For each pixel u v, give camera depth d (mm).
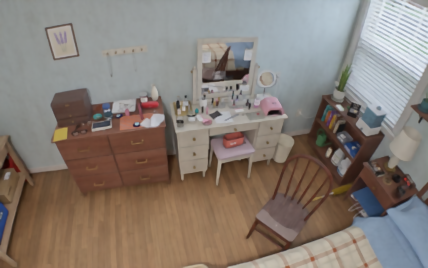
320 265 1389
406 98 1871
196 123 2198
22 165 2240
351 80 2589
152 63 2127
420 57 1665
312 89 2797
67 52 1834
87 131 1918
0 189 1935
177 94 2410
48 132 2292
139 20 1843
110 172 2239
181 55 2146
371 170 1988
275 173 2754
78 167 2084
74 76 1998
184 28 1985
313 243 1542
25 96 1966
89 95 2163
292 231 1753
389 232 1533
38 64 1822
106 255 1943
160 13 1849
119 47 1948
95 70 2022
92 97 2185
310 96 2865
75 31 1749
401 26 1779
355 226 1632
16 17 1510
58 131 1899
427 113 1591
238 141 2398
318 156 2970
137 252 1995
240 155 2379
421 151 1755
